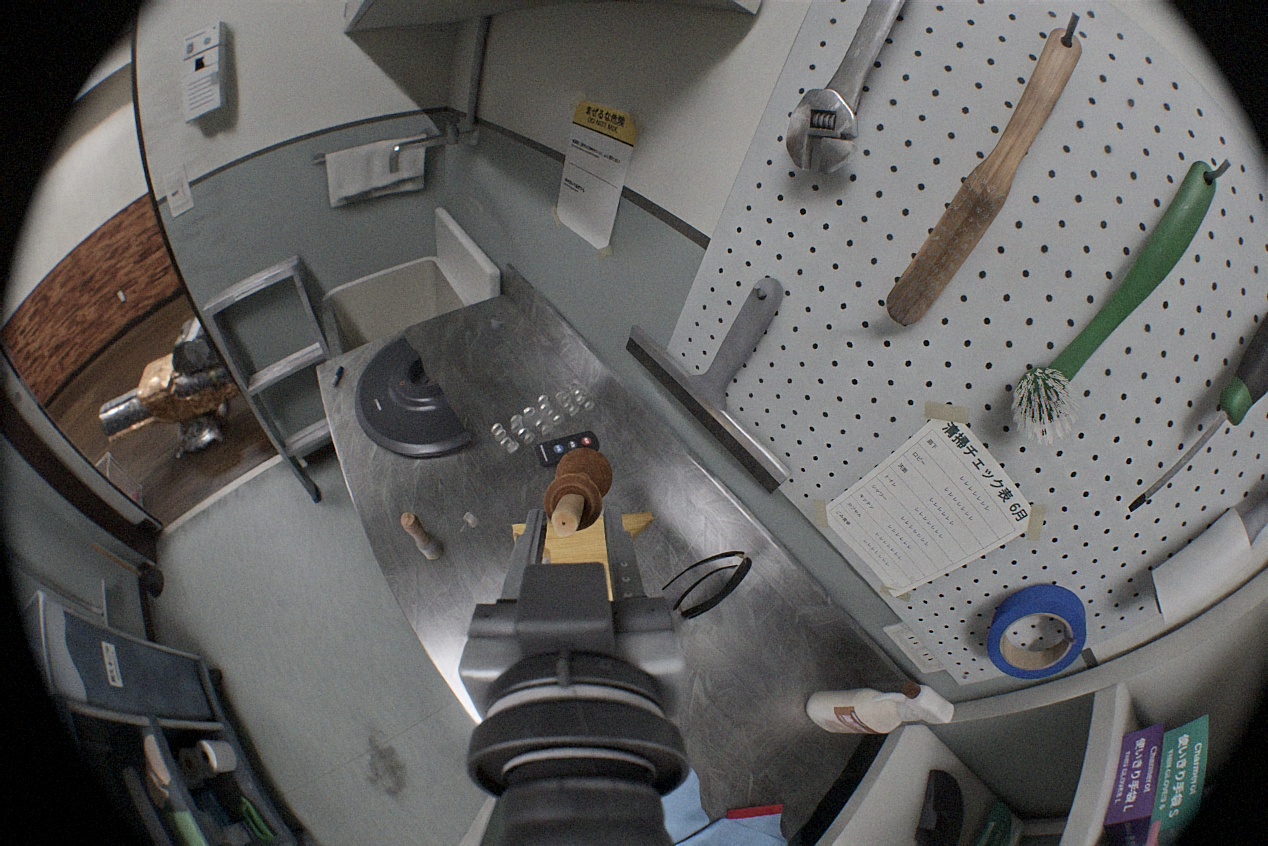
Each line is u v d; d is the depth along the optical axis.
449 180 0.837
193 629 0.515
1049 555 0.205
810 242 0.284
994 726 0.300
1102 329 0.118
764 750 0.375
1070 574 0.187
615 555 0.194
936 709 0.255
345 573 0.973
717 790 0.329
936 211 0.196
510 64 0.454
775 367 0.371
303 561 0.922
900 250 0.231
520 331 0.720
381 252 0.875
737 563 0.548
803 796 0.332
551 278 0.655
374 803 0.531
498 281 0.788
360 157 0.582
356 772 0.576
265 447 1.075
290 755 0.487
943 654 0.328
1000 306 0.190
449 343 0.650
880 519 0.341
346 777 0.547
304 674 0.698
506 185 0.633
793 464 0.406
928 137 0.170
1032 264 0.158
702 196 0.365
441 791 0.657
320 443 1.129
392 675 0.842
